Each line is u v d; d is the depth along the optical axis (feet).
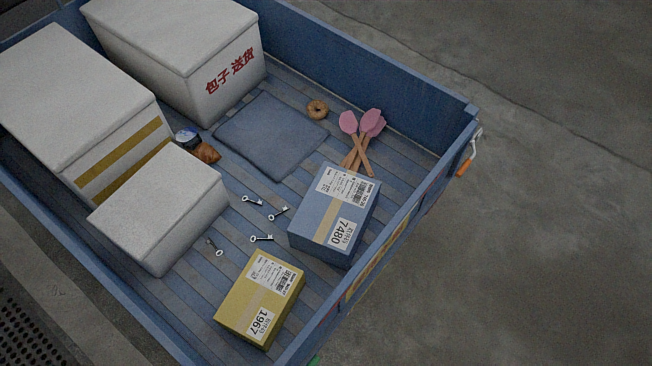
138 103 4.242
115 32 4.804
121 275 4.373
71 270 6.319
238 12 4.920
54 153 3.939
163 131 4.714
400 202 4.755
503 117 7.692
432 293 6.086
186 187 4.197
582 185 6.959
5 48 4.753
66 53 4.607
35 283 6.222
